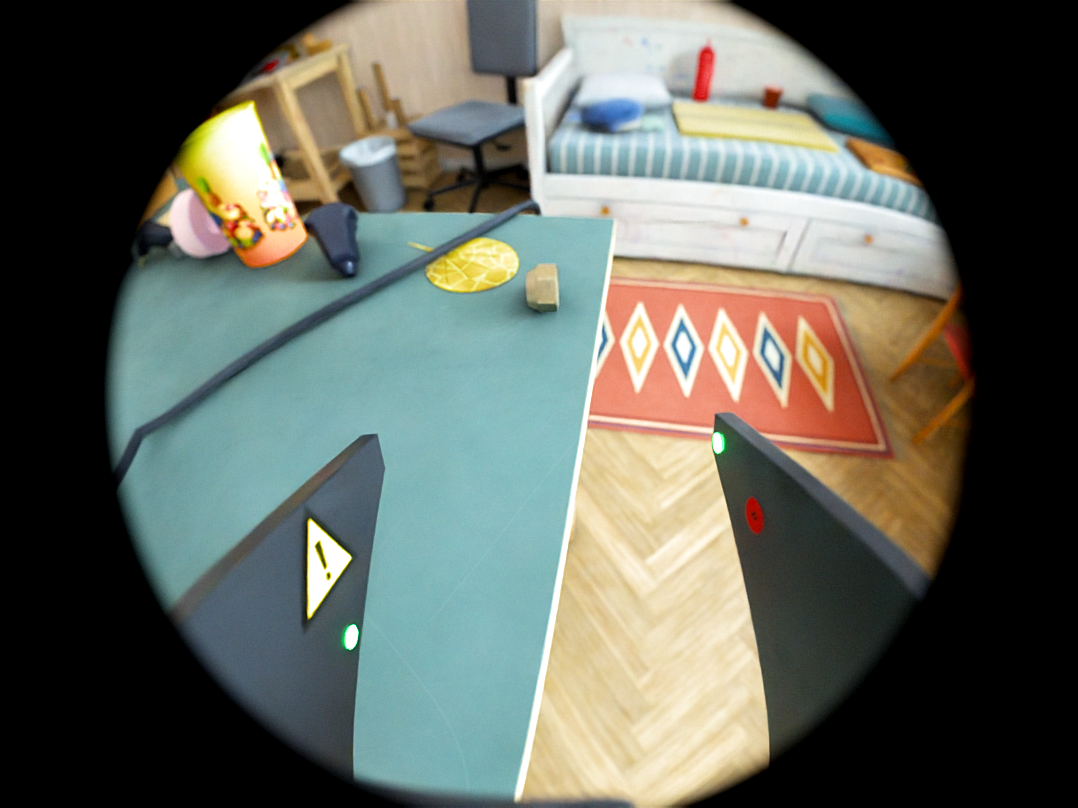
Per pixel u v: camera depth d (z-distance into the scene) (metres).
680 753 0.626
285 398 0.225
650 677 0.716
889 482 0.907
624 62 1.571
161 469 0.199
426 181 2.038
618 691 0.706
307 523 0.065
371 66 1.783
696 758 0.616
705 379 1.145
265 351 0.246
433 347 0.242
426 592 0.156
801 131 1.286
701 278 1.443
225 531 0.175
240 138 0.245
